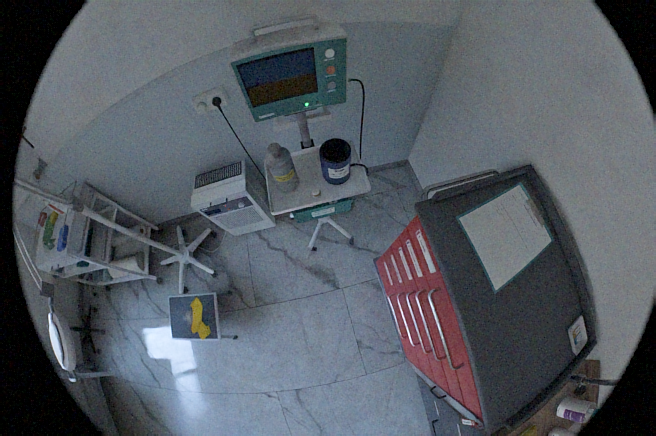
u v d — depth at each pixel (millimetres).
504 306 397
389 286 1021
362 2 548
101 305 1162
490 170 627
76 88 347
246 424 899
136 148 775
